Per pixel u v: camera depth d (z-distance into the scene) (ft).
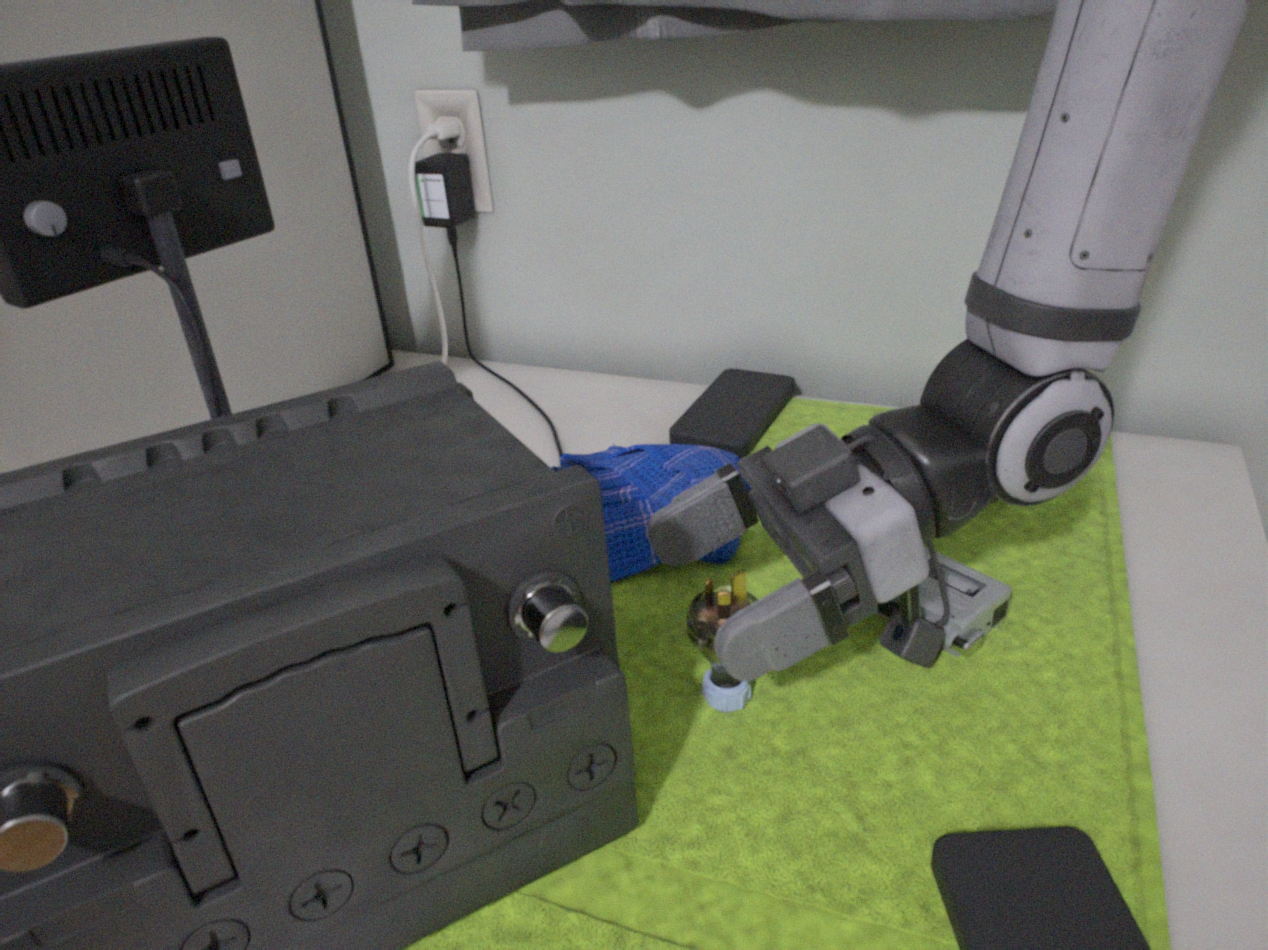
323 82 2.784
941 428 1.586
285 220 2.722
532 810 1.342
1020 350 1.479
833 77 2.477
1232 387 2.470
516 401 2.981
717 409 2.691
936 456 1.513
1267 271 2.312
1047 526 2.177
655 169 2.787
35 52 1.994
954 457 1.516
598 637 1.365
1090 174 1.346
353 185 2.964
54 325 2.119
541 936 1.358
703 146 2.699
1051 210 1.387
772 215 2.719
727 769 1.607
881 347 2.785
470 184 3.014
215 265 2.512
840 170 2.585
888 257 2.650
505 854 1.358
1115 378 2.572
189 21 2.331
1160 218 1.402
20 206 1.641
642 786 1.586
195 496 1.339
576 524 1.265
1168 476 2.358
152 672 0.999
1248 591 1.952
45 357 2.110
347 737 1.134
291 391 2.844
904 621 1.746
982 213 2.499
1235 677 1.740
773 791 1.560
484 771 1.282
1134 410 2.594
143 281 2.316
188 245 1.909
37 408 2.110
